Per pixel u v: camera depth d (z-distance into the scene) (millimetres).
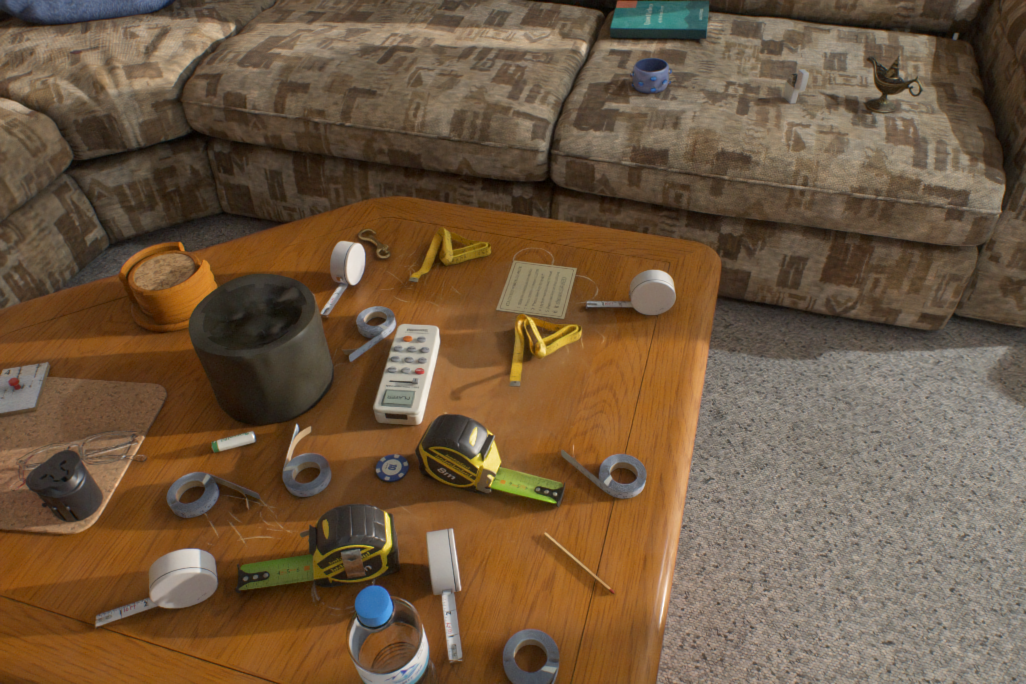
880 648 1200
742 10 1906
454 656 721
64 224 1799
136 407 964
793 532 1353
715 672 1178
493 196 1766
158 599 744
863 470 1447
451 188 1785
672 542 822
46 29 1923
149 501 865
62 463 831
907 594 1264
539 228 1235
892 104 1556
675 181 1545
